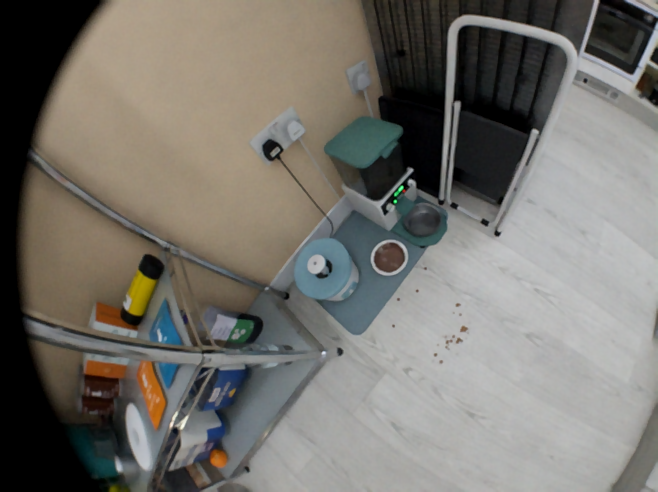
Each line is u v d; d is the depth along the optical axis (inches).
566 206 29.76
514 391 20.83
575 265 25.82
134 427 4.89
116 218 6.78
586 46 33.65
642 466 9.37
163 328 8.09
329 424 21.48
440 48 14.99
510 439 18.30
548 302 24.53
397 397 22.43
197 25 5.81
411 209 29.69
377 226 32.26
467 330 24.79
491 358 22.97
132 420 5.12
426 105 20.84
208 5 5.31
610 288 23.47
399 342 25.23
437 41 14.46
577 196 30.25
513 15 9.16
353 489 17.20
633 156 32.71
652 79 29.53
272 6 8.90
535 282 25.88
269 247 23.93
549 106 13.73
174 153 10.05
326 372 24.47
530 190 31.76
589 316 22.67
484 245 28.99
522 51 10.96
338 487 17.35
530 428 18.43
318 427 21.34
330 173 26.51
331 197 29.11
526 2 7.77
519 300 25.29
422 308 26.64
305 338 26.63
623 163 32.14
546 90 12.77
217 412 16.96
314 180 24.90
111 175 5.95
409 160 31.14
